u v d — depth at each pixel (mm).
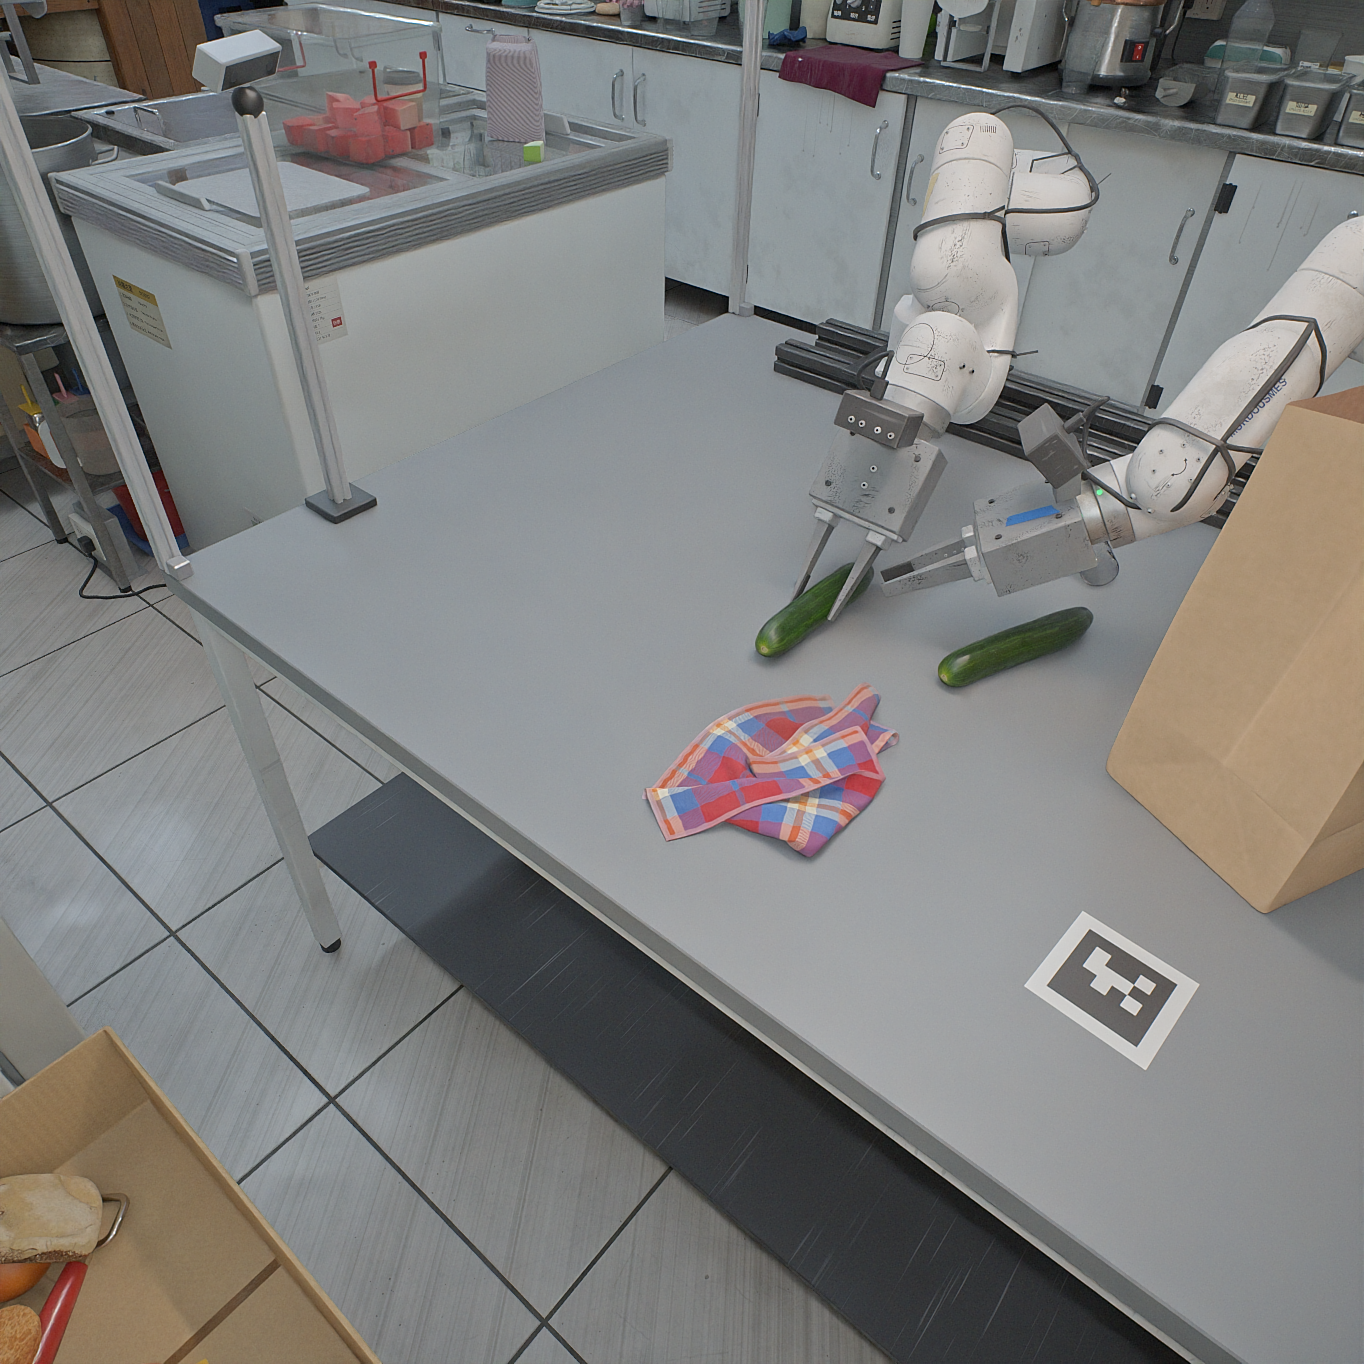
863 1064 664
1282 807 723
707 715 918
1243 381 788
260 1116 1344
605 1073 1164
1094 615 1049
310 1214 1252
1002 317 985
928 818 830
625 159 1980
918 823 825
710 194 3138
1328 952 739
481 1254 1224
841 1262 1017
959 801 845
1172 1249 582
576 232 1974
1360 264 795
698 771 862
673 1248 1232
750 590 1068
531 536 1138
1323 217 2163
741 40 2905
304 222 1589
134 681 2001
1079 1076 661
